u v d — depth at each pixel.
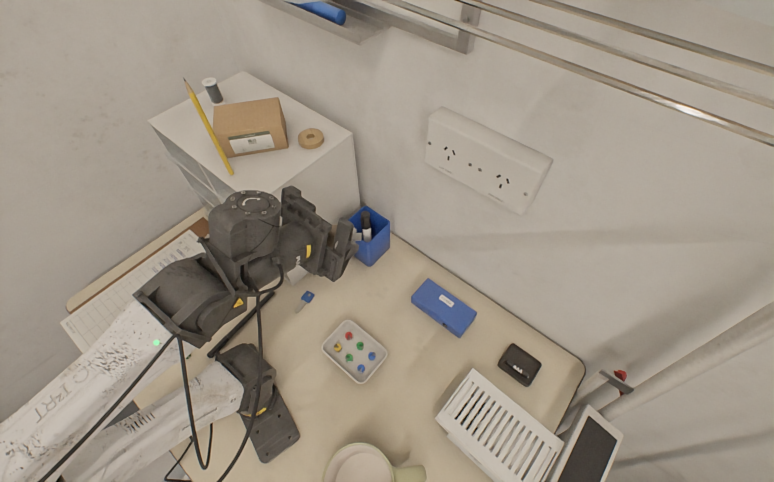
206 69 0.799
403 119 0.590
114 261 0.870
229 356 0.543
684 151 0.355
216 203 0.793
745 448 0.560
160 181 0.853
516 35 0.389
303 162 0.612
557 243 0.543
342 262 0.512
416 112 0.560
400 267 0.805
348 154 0.681
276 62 0.727
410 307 0.750
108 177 0.760
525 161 0.451
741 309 0.420
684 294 0.457
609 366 0.652
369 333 0.719
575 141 0.422
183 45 0.738
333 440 0.612
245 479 0.581
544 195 0.501
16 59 0.564
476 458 0.520
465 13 0.393
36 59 0.582
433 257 0.818
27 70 0.580
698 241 0.402
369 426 0.624
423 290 0.739
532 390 0.657
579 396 0.654
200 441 0.612
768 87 0.288
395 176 0.710
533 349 0.699
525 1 0.362
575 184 0.458
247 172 0.599
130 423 0.422
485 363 0.685
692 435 0.623
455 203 0.641
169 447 0.452
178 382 0.667
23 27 0.552
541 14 0.360
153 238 0.919
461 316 0.706
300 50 0.651
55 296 0.805
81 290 0.776
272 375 0.569
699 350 0.422
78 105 0.656
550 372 0.675
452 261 0.775
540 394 0.653
